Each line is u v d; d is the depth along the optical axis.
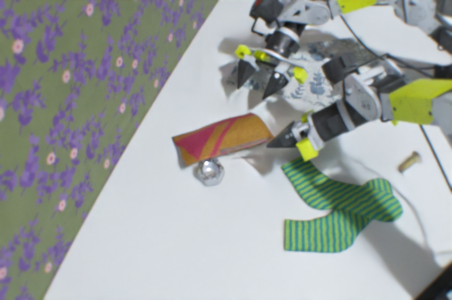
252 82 0.913
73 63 0.586
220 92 0.911
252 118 0.800
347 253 0.664
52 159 0.591
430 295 0.595
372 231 0.685
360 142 0.807
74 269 0.665
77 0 0.552
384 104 0.534
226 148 0.751
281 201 0.734
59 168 0.614
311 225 0.692
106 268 0.665
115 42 0.686
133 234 0.705
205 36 1.043
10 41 0.446
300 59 0.940
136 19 0.734
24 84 0.492
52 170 0.597
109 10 0.640
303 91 0.900
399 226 0.687
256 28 1.055
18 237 0.542
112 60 0.693
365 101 0.553
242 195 0.745
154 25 0.810
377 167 0.768
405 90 0.501
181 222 0.716
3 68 0.447
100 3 0.610
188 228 0.709
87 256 0.680
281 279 0.643
